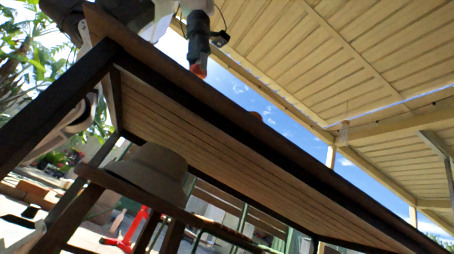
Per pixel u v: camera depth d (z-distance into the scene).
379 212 0.708
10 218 0.685
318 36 2.147
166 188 0.469
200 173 1.251
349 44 2.089
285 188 0.892
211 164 1.033
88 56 0.428
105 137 7.935
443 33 1.730
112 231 2.026
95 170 0.371
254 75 2.967
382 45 1.986
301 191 0.843
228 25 2.443
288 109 2.912
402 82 2.218
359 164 3.451
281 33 2.275
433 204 3.716
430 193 3.752
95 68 0.427
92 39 0.496
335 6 1.862
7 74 4.236
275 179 0.843
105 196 2.244
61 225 0.351
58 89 0.385
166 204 0.430
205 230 0.993
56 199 2.454
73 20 0.785
